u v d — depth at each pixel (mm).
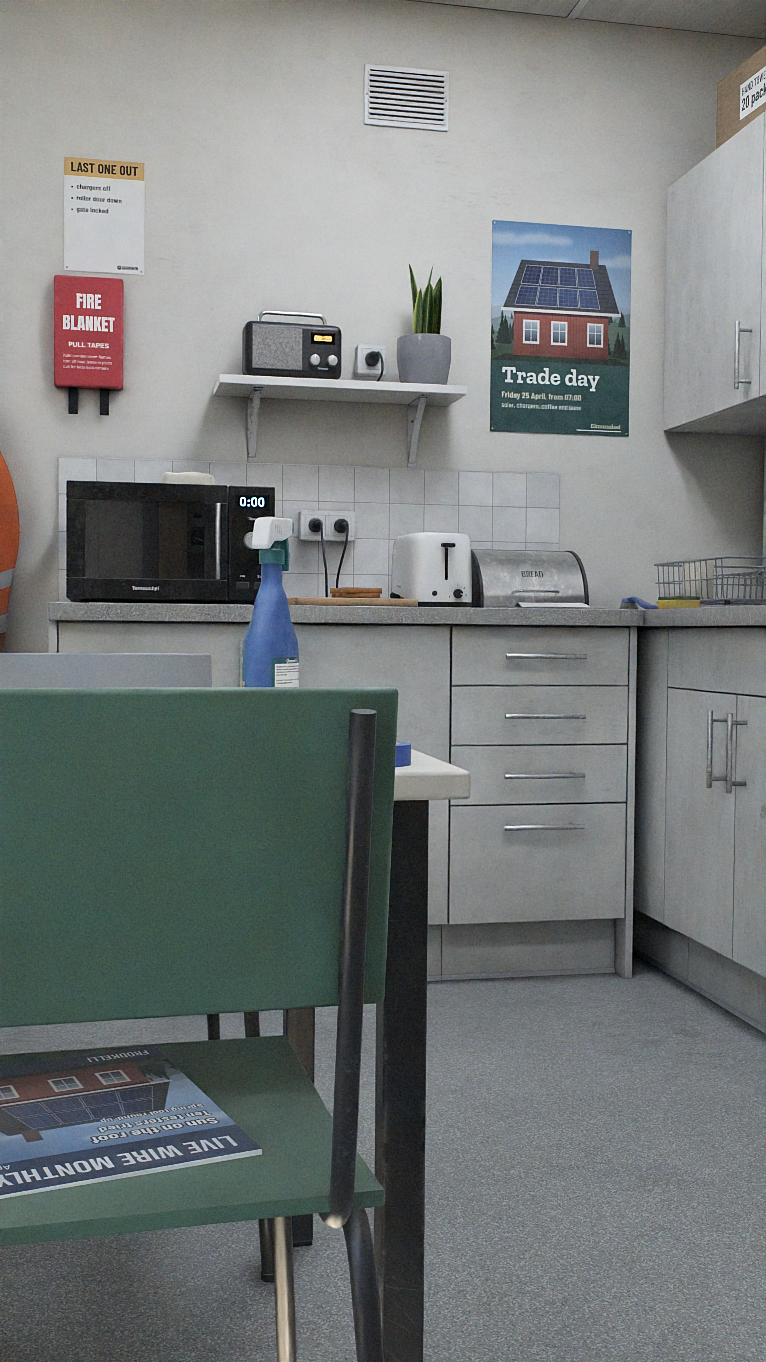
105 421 3565
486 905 3208
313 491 3677
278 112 3629
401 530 3732
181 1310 1666
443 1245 1848
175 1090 1150
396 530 3729
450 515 3759
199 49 3580
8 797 841
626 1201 1997
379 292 3704
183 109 3577
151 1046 1282
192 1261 1795
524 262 3782
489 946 3281
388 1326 1192
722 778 2886
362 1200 945
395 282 3712
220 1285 1730
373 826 906
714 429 3823
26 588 3539
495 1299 1700
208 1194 941
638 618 3218
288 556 1771
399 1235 1191
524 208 3780
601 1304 1689
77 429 3551
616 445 3861
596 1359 1561
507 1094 2456
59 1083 1165
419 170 3714
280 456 3664
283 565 1771
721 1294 1718
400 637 3141
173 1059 1247
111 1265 1782
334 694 883
